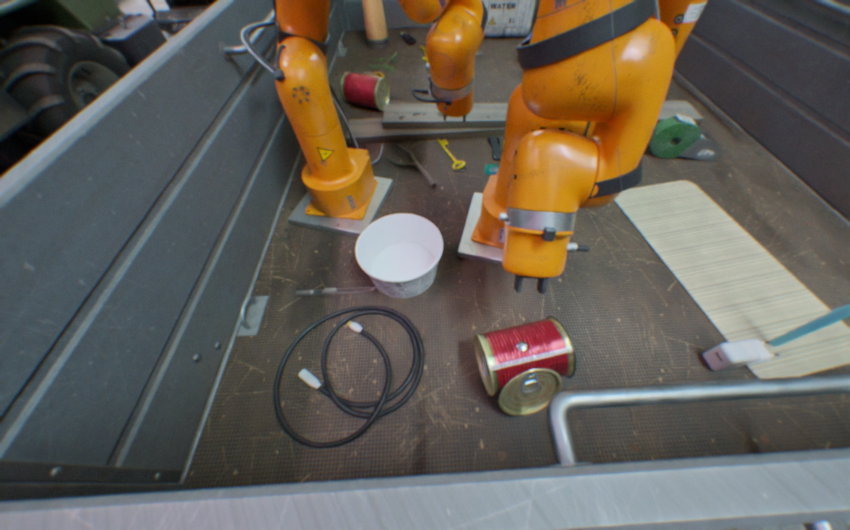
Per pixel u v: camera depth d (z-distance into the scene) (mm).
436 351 497
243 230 562
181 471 403
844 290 555
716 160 781
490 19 1219
